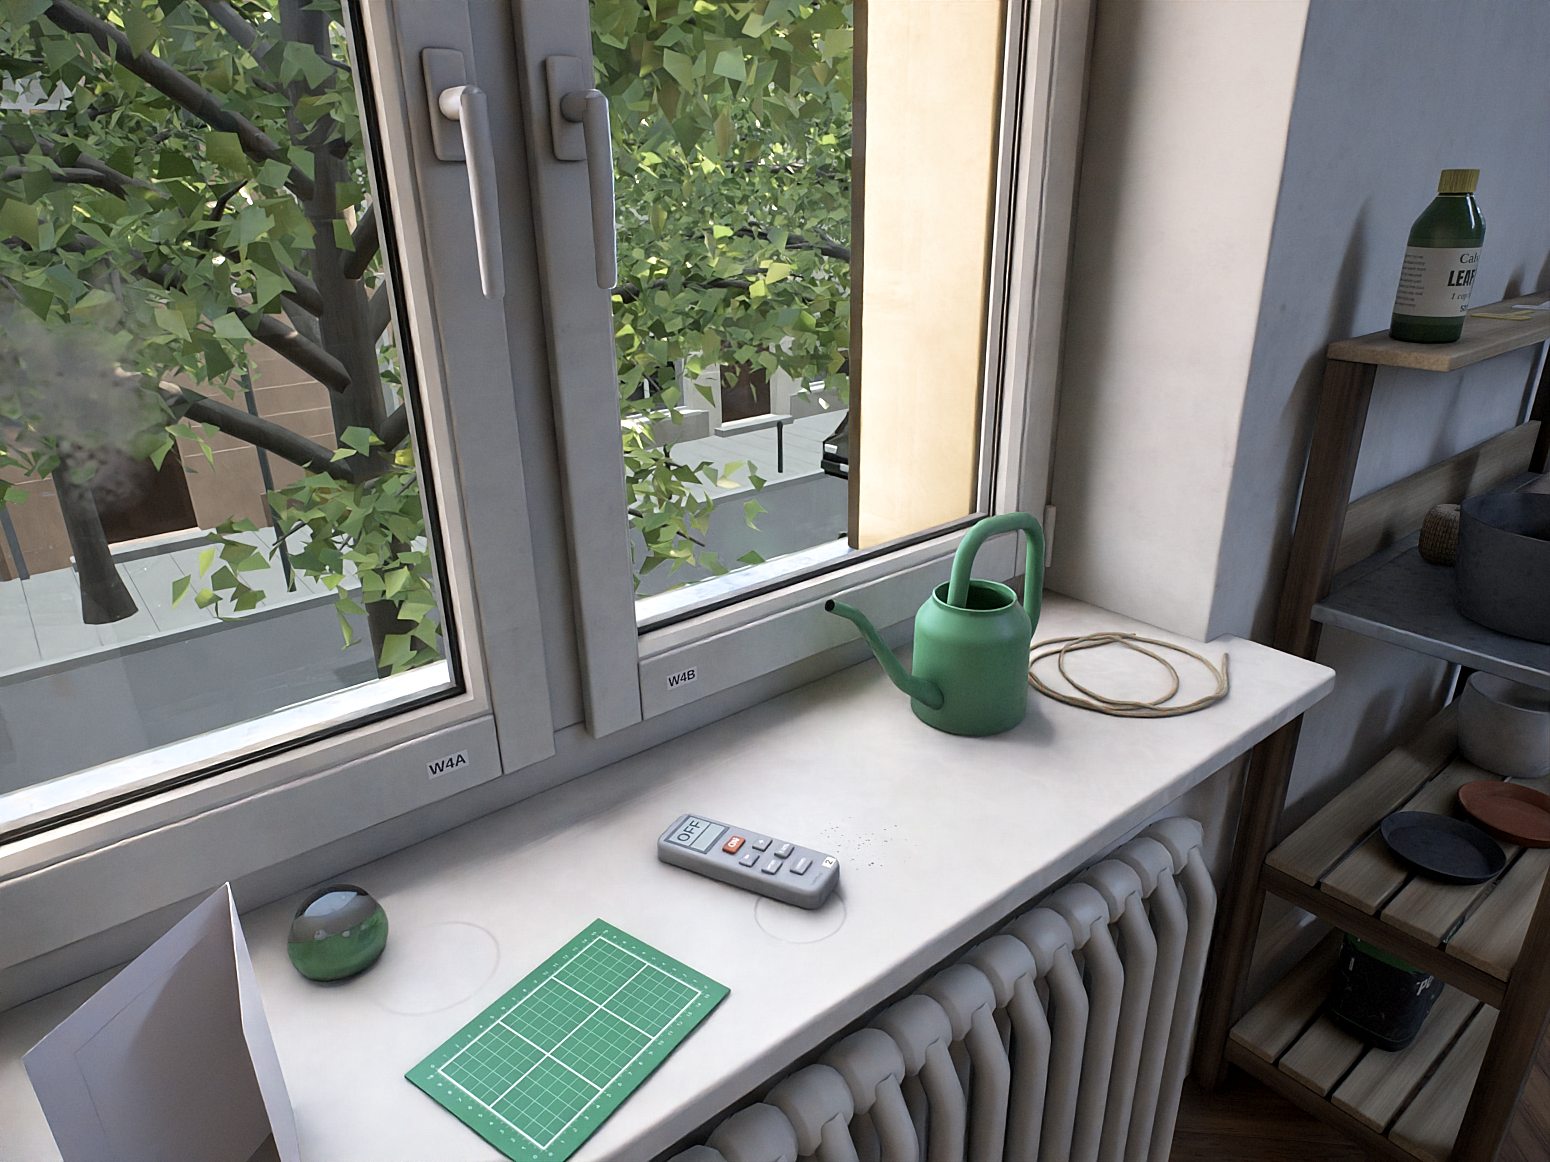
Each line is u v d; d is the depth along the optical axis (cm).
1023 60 109.5
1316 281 113.7
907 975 74.9
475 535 81.4
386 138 70.7
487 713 87.4
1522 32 129.6
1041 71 108.8
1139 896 104.5
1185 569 122.3
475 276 75.3
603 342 83.6
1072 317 125.9
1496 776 157.0
